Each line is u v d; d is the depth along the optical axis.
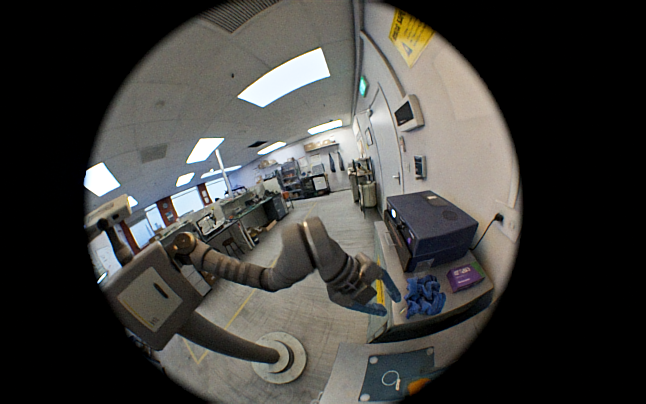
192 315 0.198
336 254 0.151
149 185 1.416
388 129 0.923
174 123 0.707
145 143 0.520
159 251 0.170
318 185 4.697
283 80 0.948
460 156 0.187
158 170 1.291
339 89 1.340
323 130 3.924
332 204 3.655
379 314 0.158
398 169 0.994
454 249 0.170
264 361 0.314
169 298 0.139
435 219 0.244
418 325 0.136
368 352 0.130
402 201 0.438
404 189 0.936
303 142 4.614
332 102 1.816
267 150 4.682
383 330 0.207
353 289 0.139
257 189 3.590
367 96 1.048
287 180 5.617
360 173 2.407
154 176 1.330
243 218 2.963
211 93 0.686
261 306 1.068
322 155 4.585
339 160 4.286
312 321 0.811
